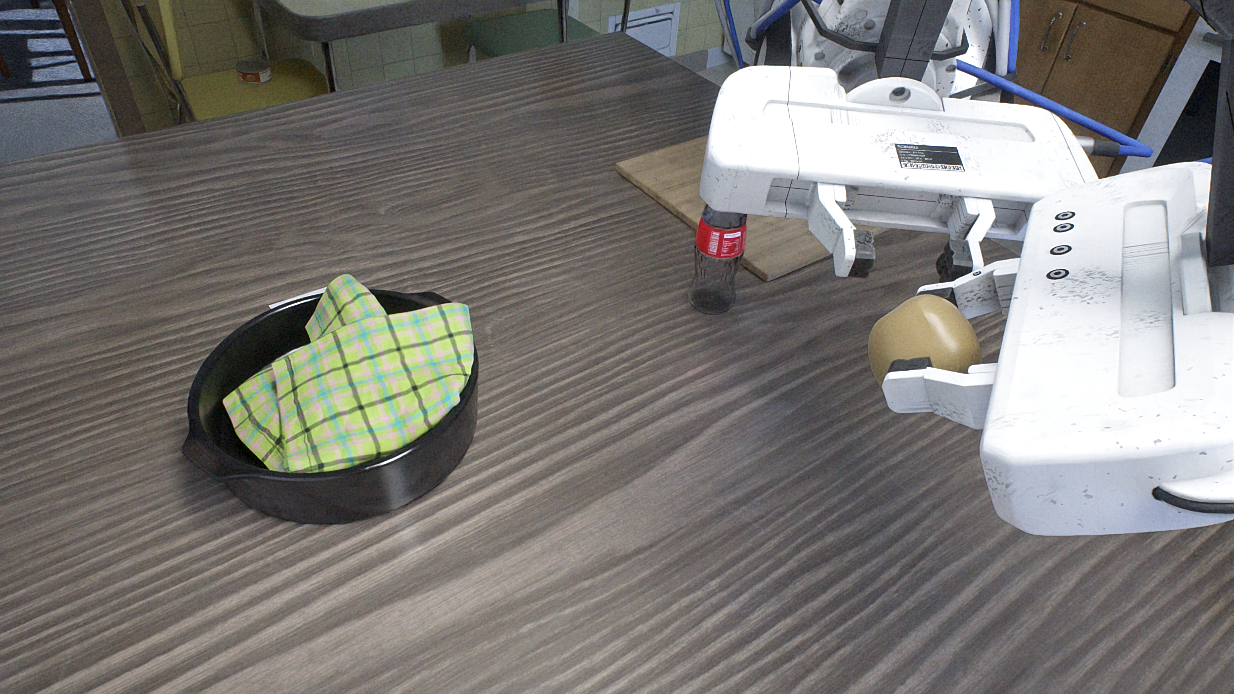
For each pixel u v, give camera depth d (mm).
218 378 718
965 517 702
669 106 1280
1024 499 264
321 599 615
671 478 719
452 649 590
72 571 622
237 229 972
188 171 1064
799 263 959
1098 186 378
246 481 632
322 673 572
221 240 953
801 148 417
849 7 442
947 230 432
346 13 1831
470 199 1047
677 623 614
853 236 395
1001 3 530
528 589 630
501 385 796
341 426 660
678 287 928
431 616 609
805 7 474
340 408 668
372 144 1142
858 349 862
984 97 559
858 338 876
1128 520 253
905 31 420
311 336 753
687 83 1348
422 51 2762
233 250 940
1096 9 2254
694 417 776
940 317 350
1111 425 251
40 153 2768
